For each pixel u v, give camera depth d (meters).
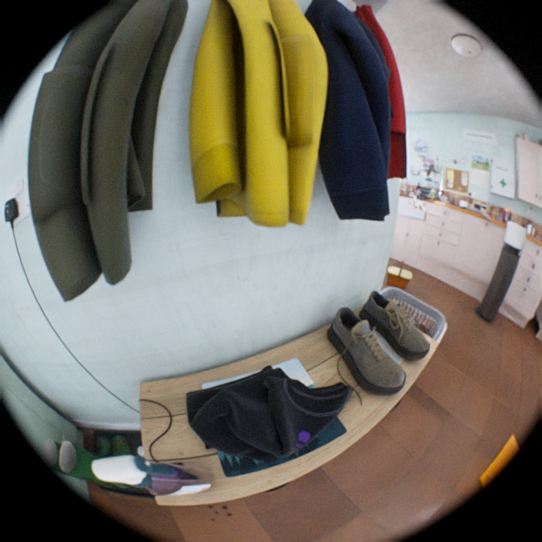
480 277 1.034
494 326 0.686
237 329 0.424
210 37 0.083
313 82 0.119
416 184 2.021
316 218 0.412
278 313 0.469
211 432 0.225
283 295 0.452
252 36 0.073
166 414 0.253
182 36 0.106
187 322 0.352
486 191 1.016
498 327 0.649
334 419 0.269
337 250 0.487
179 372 0.388
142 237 0.252
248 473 0.157
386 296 1.057
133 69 0.062
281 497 0.218
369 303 0.541
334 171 0.269
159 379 0.364
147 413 0.237
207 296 0.354
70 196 0.080
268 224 0.172
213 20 0.065
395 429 0.420
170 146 0.220
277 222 0.171
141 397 0.272
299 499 0.204
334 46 0.146
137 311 0.286
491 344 0.561
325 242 0.454
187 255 0.305
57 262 0.077
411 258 1.940
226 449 0.190
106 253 0.118
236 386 0.324
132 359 0.306
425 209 1.571
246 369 0.413
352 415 0.271
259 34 0.073
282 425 0.233
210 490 0.105
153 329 0.316
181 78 0.166
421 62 0.480
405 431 0.389
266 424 0.235
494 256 0.853
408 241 1.907
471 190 1.227
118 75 0.050
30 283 0.112
